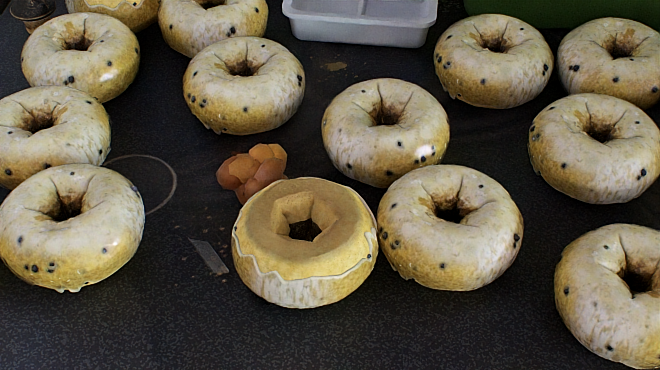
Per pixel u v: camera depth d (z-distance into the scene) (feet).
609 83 1.846
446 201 1.587
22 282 1.586
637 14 2.116
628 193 1.660
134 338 1.495
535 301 1.553
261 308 1.542
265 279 1.461
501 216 1.520
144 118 1.927
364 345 1.484
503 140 1.872
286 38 2.153
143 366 1.453
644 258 1.468
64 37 1.953
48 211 1.568
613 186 1.642
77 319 1.525
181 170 1.804
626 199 1.678
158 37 2.156
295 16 2.060
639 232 1.489
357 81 2.025
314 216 1.562
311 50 2.115
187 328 1.510
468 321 1.521
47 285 1.509
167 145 1.861
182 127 1.904
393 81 1.800
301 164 1.817
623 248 1.484
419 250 1.491
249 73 1.903
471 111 1.944
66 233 1.489
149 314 1.532
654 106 1.913
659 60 1.858
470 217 1.533
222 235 1.670
